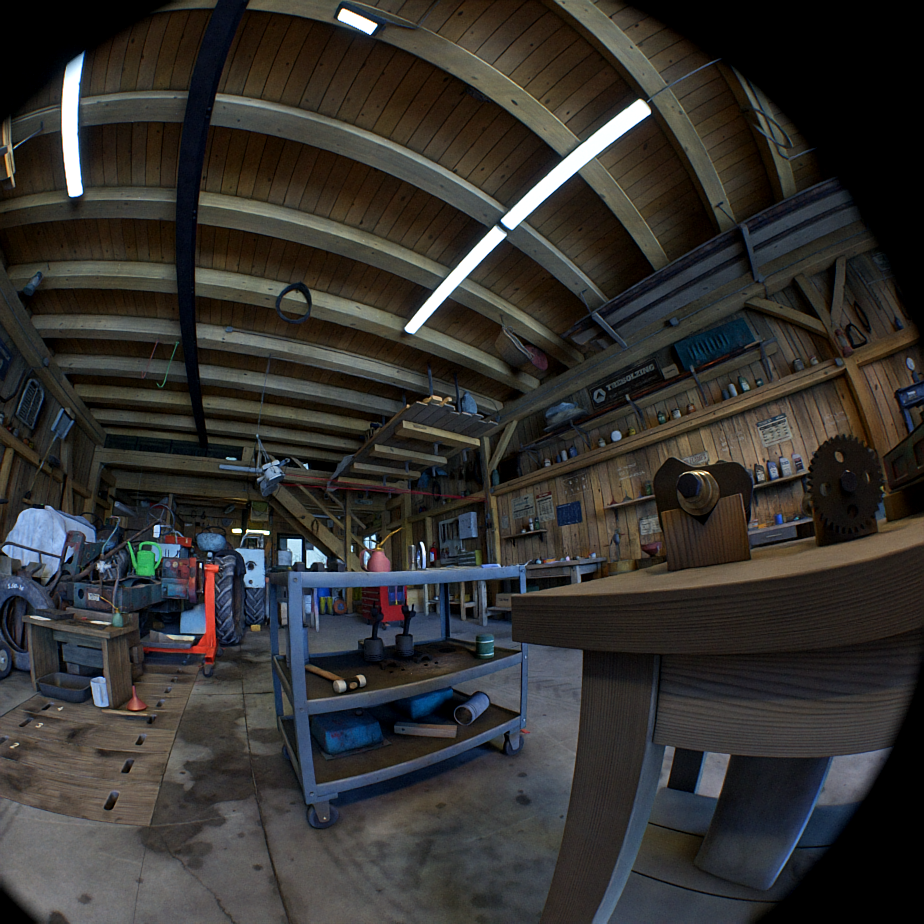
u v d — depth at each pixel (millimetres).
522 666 1095
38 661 953
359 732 932
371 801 800
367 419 5909
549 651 2598
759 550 294
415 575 951
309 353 3639
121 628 1302
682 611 142
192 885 305
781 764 113
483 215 1825
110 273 1731
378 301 3085
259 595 4310
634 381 3135
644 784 150
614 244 1998
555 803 672
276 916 288
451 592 6244
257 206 1688
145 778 664
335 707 745
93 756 645
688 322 2249
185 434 5561
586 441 3828
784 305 1247
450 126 1205
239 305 2868
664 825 256
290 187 1649
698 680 142
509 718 1076
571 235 2035
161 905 205
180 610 2881
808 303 958
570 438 4068
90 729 811
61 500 3215
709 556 252
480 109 1042
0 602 986
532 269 2535
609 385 3470
